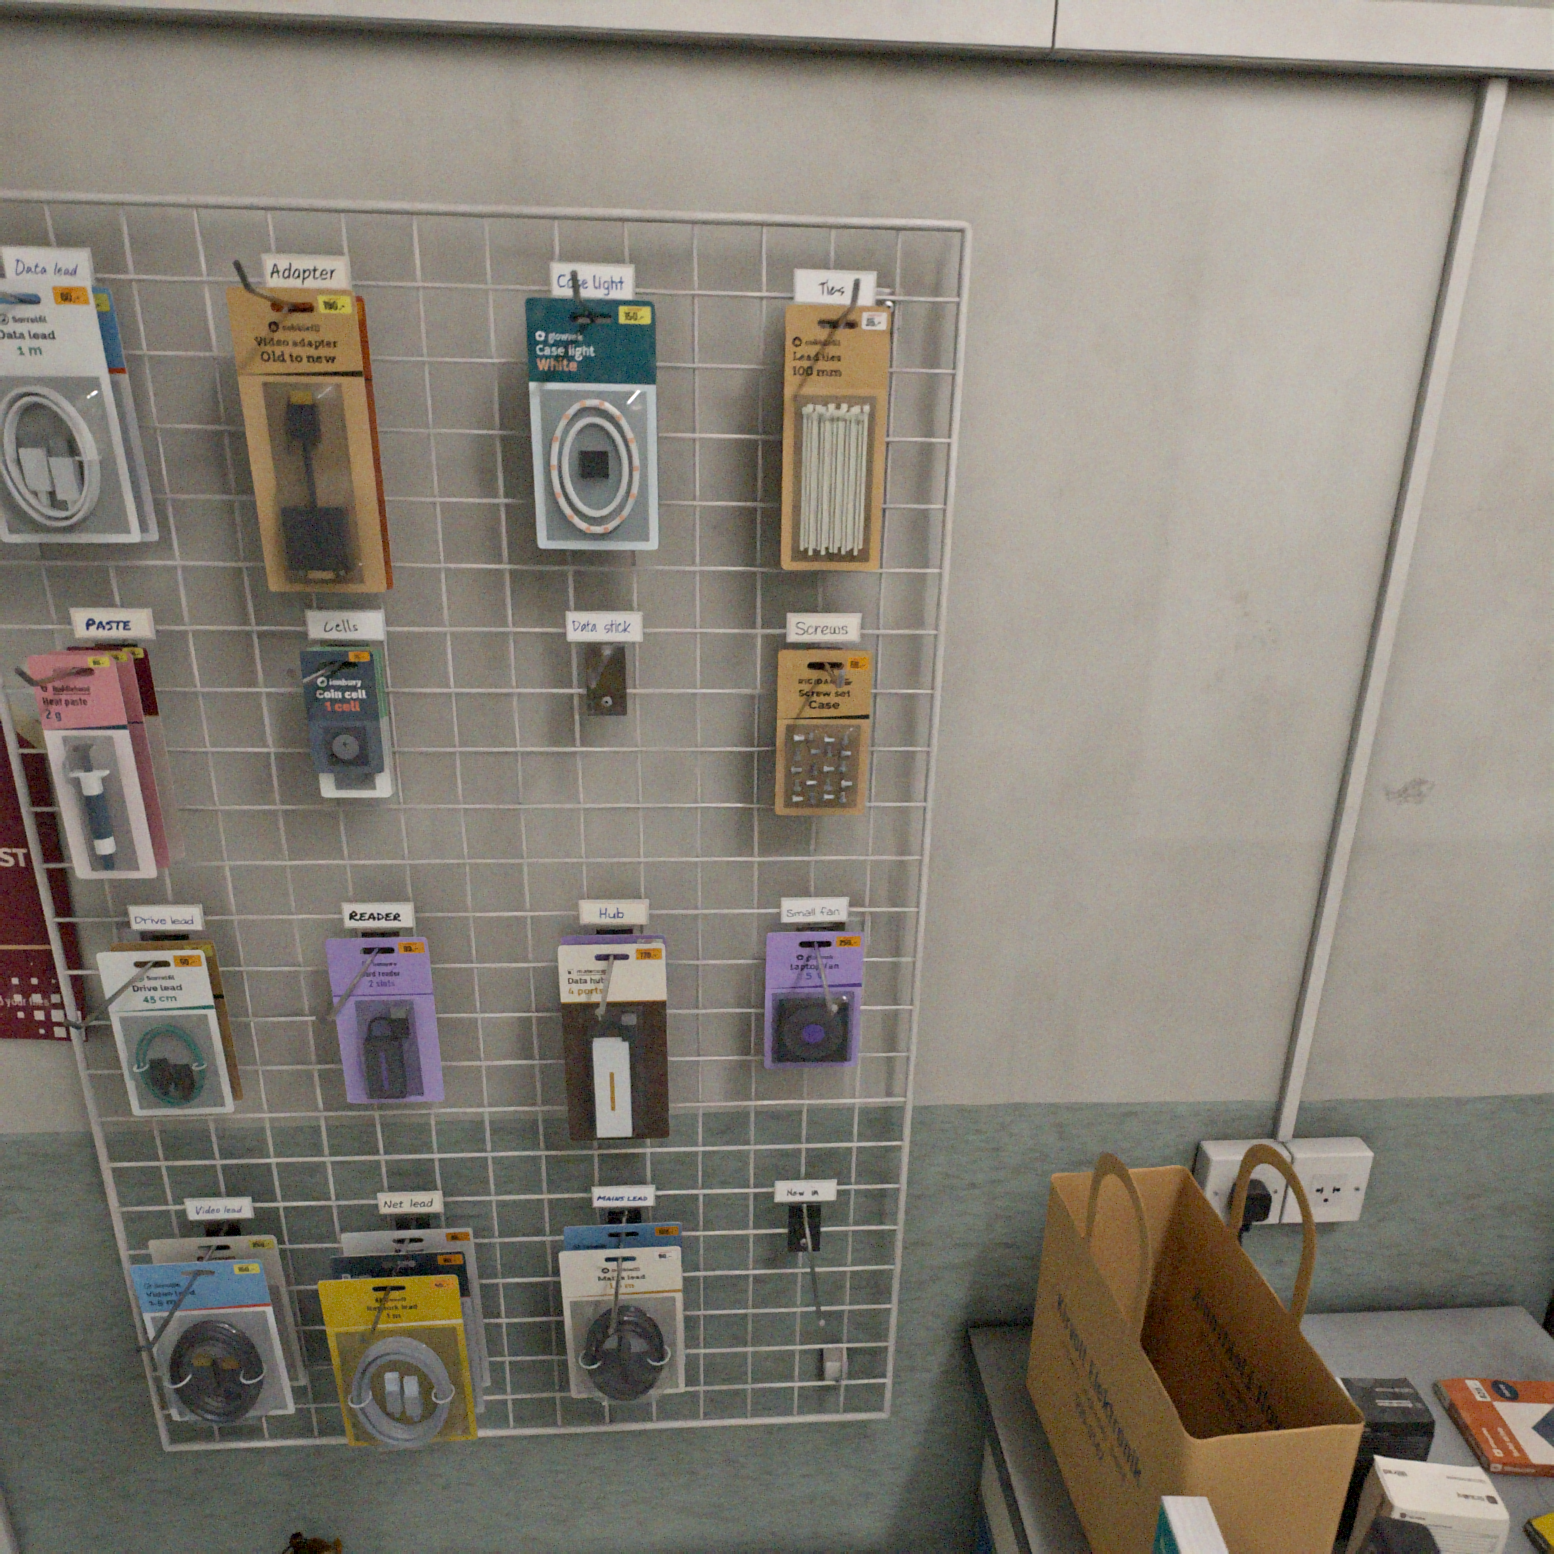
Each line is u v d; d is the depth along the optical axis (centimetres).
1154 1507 80.8
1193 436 87.9
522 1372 114.7
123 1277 107.4
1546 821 101.5
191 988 90.3
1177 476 88.8
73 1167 102.9
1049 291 83.6
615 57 76.6
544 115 77.5
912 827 97.4
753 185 79.8
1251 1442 75.8
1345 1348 113.7
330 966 92.7
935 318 83.6
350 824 93.7
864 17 75.0
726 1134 106.7
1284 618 93.4
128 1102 101.1
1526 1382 108.1
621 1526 122.9
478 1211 107.7
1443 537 92.0
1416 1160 113.5
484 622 88.9
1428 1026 108.1
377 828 94.0
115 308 79.6
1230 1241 94.3
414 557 86.8
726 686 92.0
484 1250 109.3
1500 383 88.1
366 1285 95.2
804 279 78.9
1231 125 80.7
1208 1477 76.4
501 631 85.9
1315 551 91.6
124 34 74.3
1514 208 83.9
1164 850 99.8
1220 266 83.8
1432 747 98.3
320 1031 100.0
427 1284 95.6
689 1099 105.1
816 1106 106.3
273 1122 102.8
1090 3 75.6
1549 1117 112.9
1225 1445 75.6
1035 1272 115.0
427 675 90.0
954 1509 125.6
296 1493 118.1
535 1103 104.1
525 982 99.8
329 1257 108.3
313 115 76.5
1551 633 95.5
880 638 88.5
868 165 79.9
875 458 80.7
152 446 82.9
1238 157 81.4
